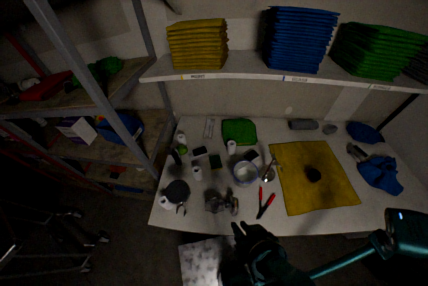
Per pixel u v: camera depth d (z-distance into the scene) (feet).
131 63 2.038
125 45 2.093
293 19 1.063
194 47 1.385
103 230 4.019
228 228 1.708
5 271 2.973
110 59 1.669
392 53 1.064
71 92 1.578
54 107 1.348
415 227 0.562
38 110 1.389
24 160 4.045
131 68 1.861
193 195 2.053
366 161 2.120
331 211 1.677
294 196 1.889
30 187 5.126
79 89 1.605
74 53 0.885
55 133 2.948
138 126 2.528
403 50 1.024
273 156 1.891
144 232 4.017
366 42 1.146
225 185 2.131
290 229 1.610
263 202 1.900
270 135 2.733
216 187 2.119
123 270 3.271
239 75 1.445
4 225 1.597
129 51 2.176
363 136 2.339
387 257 0.765
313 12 0.987
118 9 1.670
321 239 3.470
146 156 2.307
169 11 1.702
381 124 2.773
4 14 1.125
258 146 2.578
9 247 1.397
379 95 2.228
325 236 3.504
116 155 2.354
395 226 0.625
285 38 1.210
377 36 1.029
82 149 2.505
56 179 4.753
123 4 1.621
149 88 2.777
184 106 3.090
